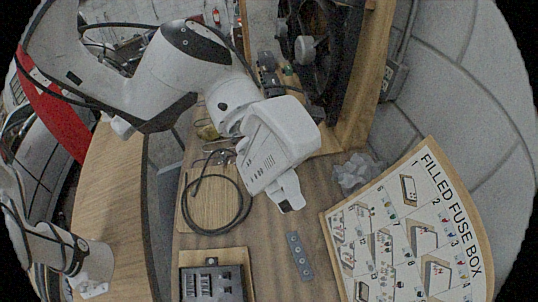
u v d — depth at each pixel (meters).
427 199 0.225
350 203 0.375
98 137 0.677
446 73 0.245
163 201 1.158
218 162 0.587
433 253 0.186
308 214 0.459
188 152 0.622
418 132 0.371
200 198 0.498
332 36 0.338
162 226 1.036
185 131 1.995
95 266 0.266
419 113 0.355
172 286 0.338
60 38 0.083
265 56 0.899
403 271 0.221
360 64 0.388
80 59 0.133
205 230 0.429
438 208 0.203
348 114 0.504
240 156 0.278
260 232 0.435
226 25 4.072
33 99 0.597
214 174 0.542
